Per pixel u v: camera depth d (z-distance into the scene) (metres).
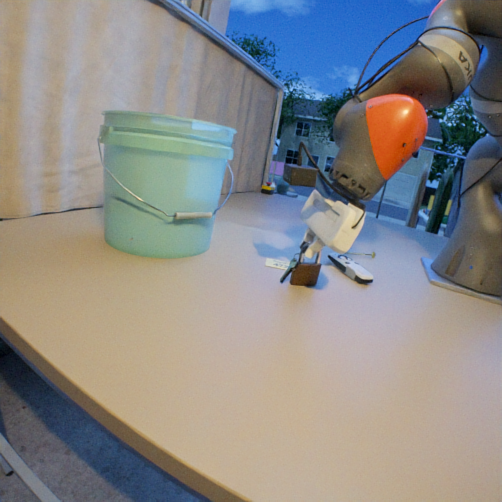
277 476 0.207
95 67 0.766
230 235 0.862
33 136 0.674
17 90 0.591
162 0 0.850
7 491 0.697
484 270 0.694
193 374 0.308
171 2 0.866
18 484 0.730
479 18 0.439
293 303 0.512
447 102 0.482
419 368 0.372
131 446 0.238
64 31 0.642
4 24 0.513
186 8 0.934
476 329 0.509
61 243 0.585
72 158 0.809
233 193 1.751
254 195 1.822
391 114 0.443
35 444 0.882
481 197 0.714
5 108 0.588
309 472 0.213
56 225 0.689
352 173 0.489
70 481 0.797
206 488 0.203
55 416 1.020
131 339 0.343
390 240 1.216
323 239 0.499
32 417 0.982
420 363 0.383
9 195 0.662
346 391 0.315
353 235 0.469
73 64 0.702
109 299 0.419
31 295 0.382
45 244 0.564
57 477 0.796
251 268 0.640
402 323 0.497
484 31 0.451
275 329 0.423
